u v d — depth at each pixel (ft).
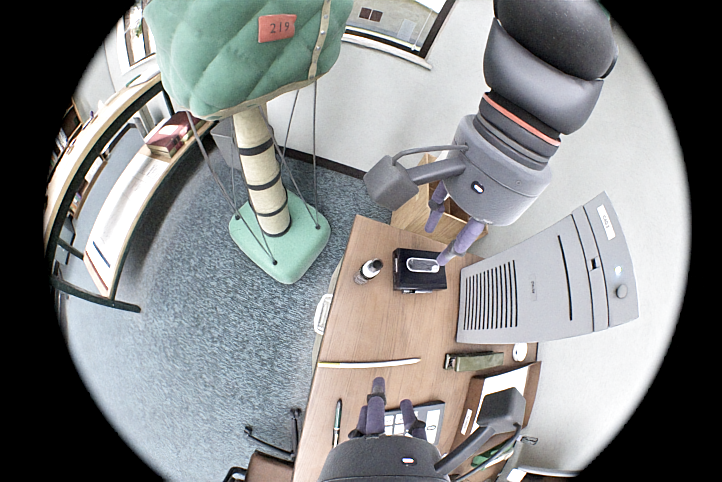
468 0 0.876
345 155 4.092
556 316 0.482
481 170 0.320
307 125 3.486
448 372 0.988
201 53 0.286
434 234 3.294
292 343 2.699
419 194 3.097
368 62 2.190
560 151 1.627
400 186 0.336
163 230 2.563
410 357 0.991
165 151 2.129
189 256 2.650
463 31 1.366
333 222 3.964
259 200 1.995
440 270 1.216
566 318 0.425
